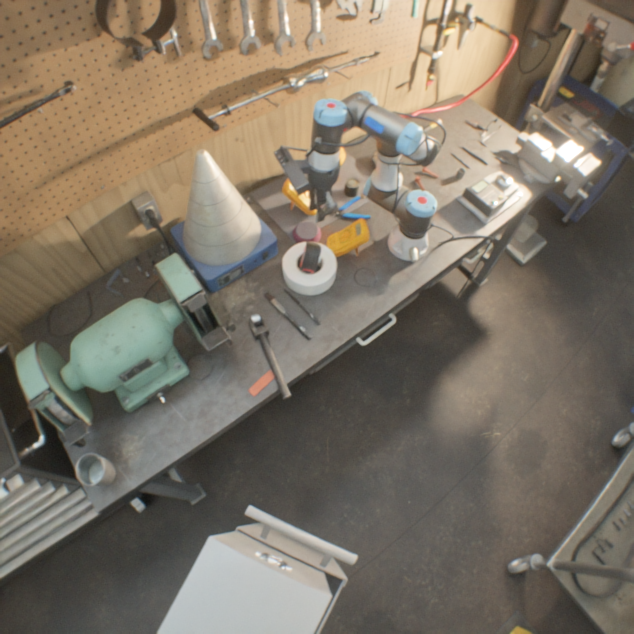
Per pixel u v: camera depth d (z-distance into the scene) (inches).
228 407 40.39
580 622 54.99
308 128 53.33
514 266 92.17
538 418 74.36
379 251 49.80
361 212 52.85
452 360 80.63
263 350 43.42
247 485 68.97
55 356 35.36
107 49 28.33
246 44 34.01
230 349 43.44
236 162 49.99
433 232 51.42
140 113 35.30
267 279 47.72
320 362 43.65
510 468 69.81
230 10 32.35
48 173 33.24
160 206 47.31
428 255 49.62
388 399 76.80
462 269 91.44
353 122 29.59
